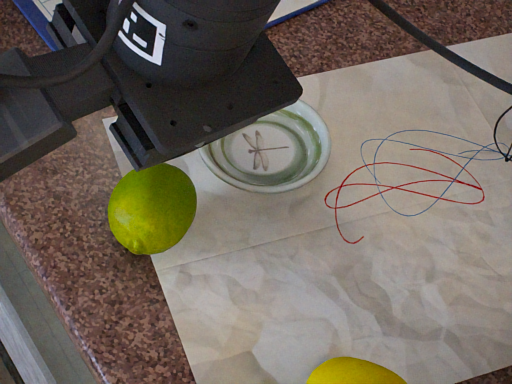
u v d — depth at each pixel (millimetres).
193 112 407
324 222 697
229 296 657
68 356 1197
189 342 635
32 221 680
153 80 406
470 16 833
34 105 394
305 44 798
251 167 710
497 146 750
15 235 678
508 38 820
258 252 679
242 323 646
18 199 689
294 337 643
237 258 674
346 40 804
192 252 674
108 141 725
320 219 699
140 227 630
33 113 393
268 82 426
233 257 675
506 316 664
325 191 713
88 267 662
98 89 405
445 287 674
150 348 631
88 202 693
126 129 418
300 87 430
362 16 822
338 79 777
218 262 671
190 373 623
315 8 823
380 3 459
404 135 749
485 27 826
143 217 629
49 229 677
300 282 667
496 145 751
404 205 711
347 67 786
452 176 730
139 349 630
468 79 789
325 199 709
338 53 795
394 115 760
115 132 433
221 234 685
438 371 636
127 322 640
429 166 734
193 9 359
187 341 635
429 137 750
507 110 773
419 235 697
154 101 404
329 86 772
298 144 725
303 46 797
